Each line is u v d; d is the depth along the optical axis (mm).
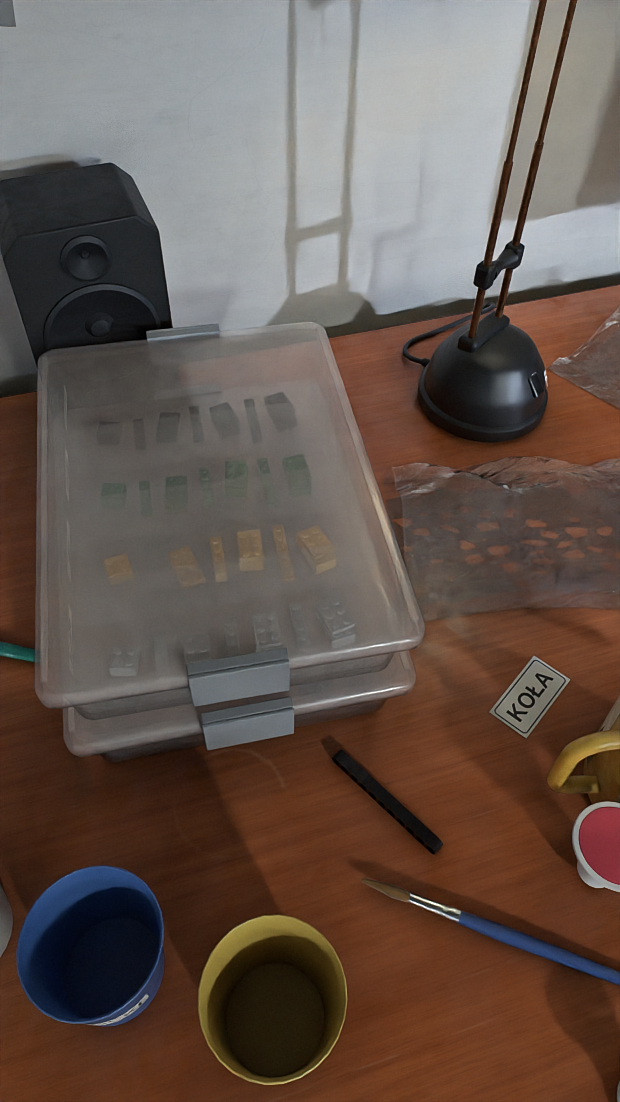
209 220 722
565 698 571
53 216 566
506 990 457
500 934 467
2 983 455
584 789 500
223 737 499
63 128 629
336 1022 398
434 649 594
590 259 892
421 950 469
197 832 509
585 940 474
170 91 632
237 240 745
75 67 600
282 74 647
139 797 522
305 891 488
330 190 735
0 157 631
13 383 790
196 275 760
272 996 451
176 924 475
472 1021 448
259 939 431
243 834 508
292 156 701
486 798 525
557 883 494
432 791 528
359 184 740
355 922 478
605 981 461
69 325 620
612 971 458
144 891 426
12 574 629
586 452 723
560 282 904
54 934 440
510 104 725
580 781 500
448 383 709
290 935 428
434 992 456
